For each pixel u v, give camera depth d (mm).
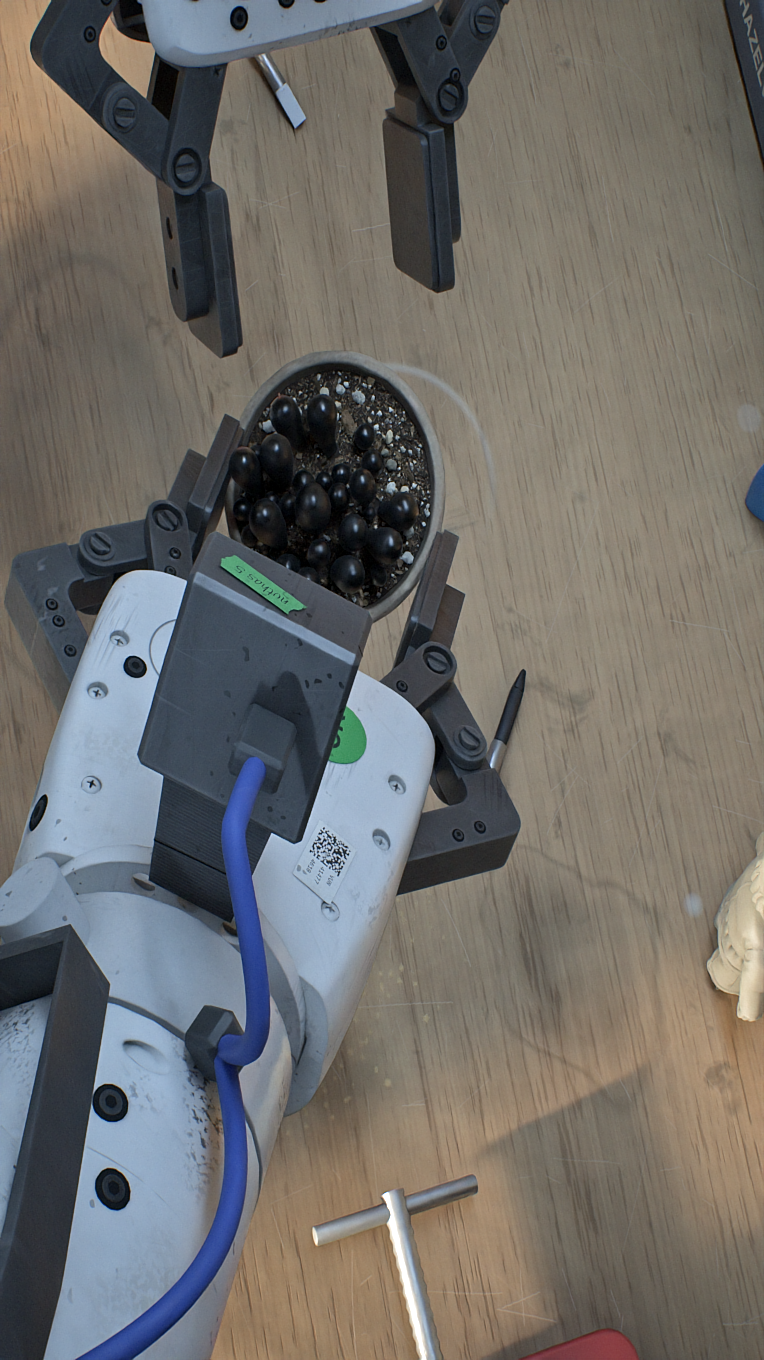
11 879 543
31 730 858
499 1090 854
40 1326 463
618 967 878
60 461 892
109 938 539
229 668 515
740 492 948
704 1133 865
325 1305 818
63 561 649
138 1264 492
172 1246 501
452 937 868
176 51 628
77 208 925
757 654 928
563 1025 866
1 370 898
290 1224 824
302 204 946
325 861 590
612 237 972
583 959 876
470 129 973
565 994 870
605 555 927
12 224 917
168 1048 524
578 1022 868
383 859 601
